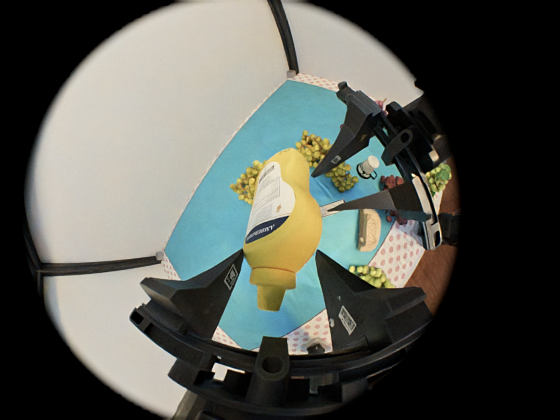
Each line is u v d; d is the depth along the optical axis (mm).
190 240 522
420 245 130
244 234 416
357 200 72
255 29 139
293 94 383
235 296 403
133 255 467
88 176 175
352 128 61
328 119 319
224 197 467
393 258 191
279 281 77
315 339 247
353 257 260
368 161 212
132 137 228
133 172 293
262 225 108
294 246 80
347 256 270
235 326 385
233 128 470
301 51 234
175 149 360
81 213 192
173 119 284
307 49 208
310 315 284
